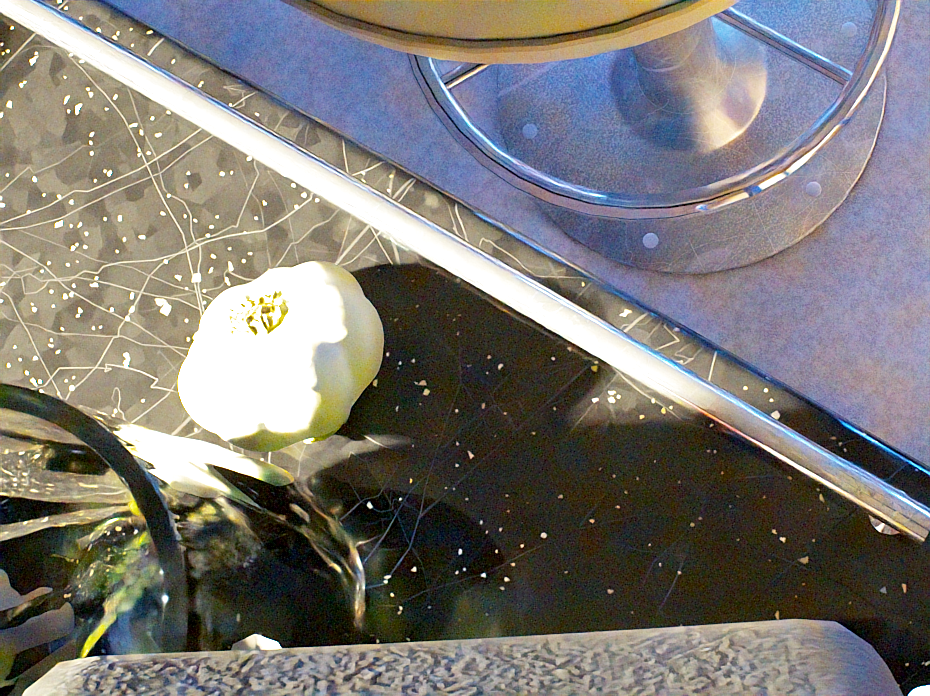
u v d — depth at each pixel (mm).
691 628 70
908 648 444
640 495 462
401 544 473
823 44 1476
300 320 450
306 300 453
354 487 477
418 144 1540
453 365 476
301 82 1568
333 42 1568
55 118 508
